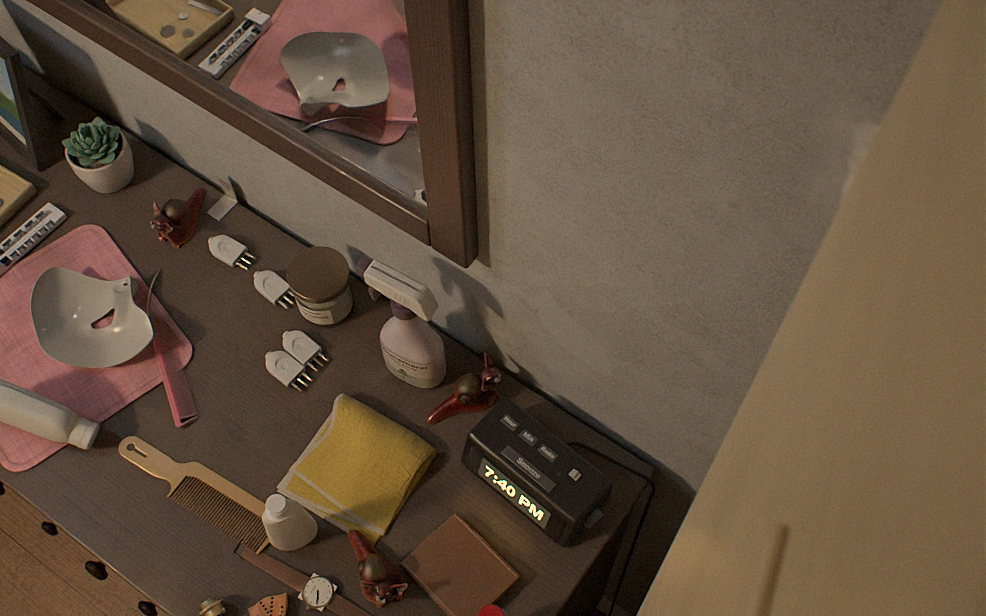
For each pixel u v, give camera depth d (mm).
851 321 205
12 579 2085
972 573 91
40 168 1536
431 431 1349
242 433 1349
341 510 1295
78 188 1529
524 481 1249
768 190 801
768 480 252
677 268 961
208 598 1252
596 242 1014
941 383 122
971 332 116
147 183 1532
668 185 873
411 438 1317
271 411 1363
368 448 1304
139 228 1496
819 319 256
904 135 216
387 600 1209
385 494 1300
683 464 1290
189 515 1299
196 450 1339
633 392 1220
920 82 218
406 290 1191
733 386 1066
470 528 1272
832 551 152
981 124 146
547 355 1290
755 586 193
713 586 297
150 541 1284
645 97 805
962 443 106
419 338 1279
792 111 722
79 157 1492
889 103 665
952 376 118
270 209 1490
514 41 851
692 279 960
